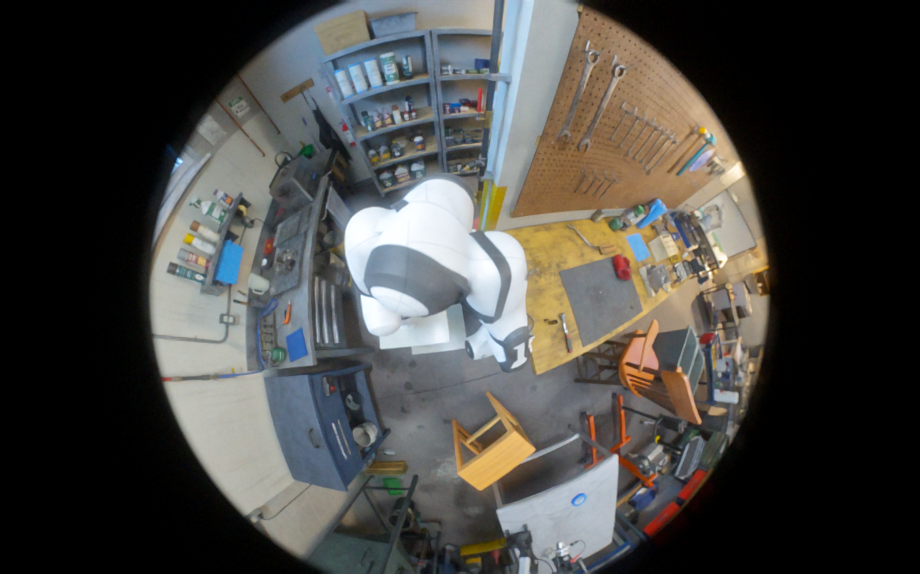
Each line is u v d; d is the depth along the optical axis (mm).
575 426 1327
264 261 862
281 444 547
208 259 381
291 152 1135
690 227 911
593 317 766
